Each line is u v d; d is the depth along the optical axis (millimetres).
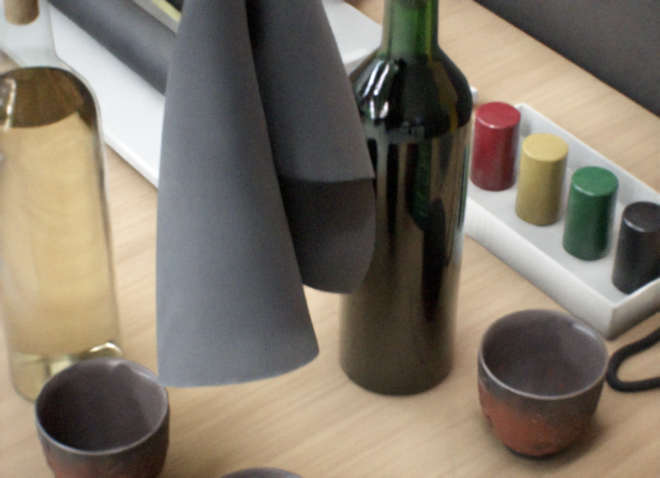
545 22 1298
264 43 639
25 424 962
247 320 644
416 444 954
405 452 949
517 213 1115
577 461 944
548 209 1100
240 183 632
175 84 640
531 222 1108
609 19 1235
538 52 1283
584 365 942
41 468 935
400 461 943
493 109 1118
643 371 1003
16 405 975
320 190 664
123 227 1108
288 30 631
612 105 1227
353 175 659
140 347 1016
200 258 645
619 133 1199
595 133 1199
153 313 1041
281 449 950
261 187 635
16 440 952
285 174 653
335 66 646
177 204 649
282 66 637
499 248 1079
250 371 648
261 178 634
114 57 1236
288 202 670
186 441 954
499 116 1112
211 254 642
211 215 638
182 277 655
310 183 662
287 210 673
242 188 632
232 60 619
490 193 1136
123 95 1196
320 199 666
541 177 1083
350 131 656
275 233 642
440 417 971
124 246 1092
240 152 629
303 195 665
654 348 1019
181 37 631
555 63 1271
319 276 686
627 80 1246
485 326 1034
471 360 1010
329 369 1003
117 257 1083
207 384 657
